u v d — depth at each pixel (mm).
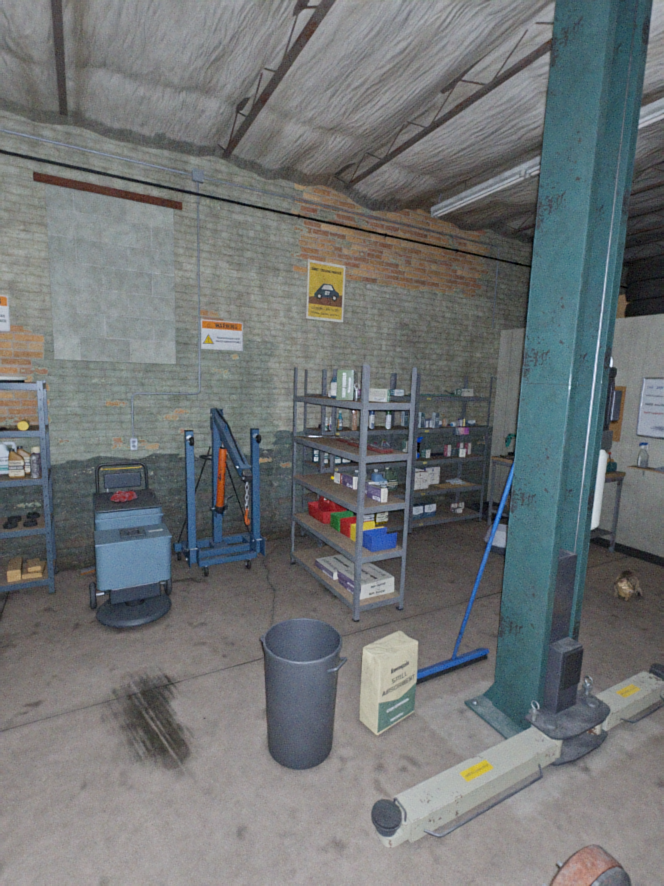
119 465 4207
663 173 4348
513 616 2372
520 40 2700
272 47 2852
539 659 2244
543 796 1986
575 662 2246
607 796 1995
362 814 1878
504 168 4381
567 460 2118
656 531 4662
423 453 5563
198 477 4569
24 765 2064
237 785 1995
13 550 3898
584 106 1937
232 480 4508
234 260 4438
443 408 5980
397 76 3014
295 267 4743
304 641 2350
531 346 2212
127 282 4025
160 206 4068
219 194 4287
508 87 3062
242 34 2715
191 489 4007
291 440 5000
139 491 3944
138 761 2104
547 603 2202
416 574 4255
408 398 5109
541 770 2030
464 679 2759
